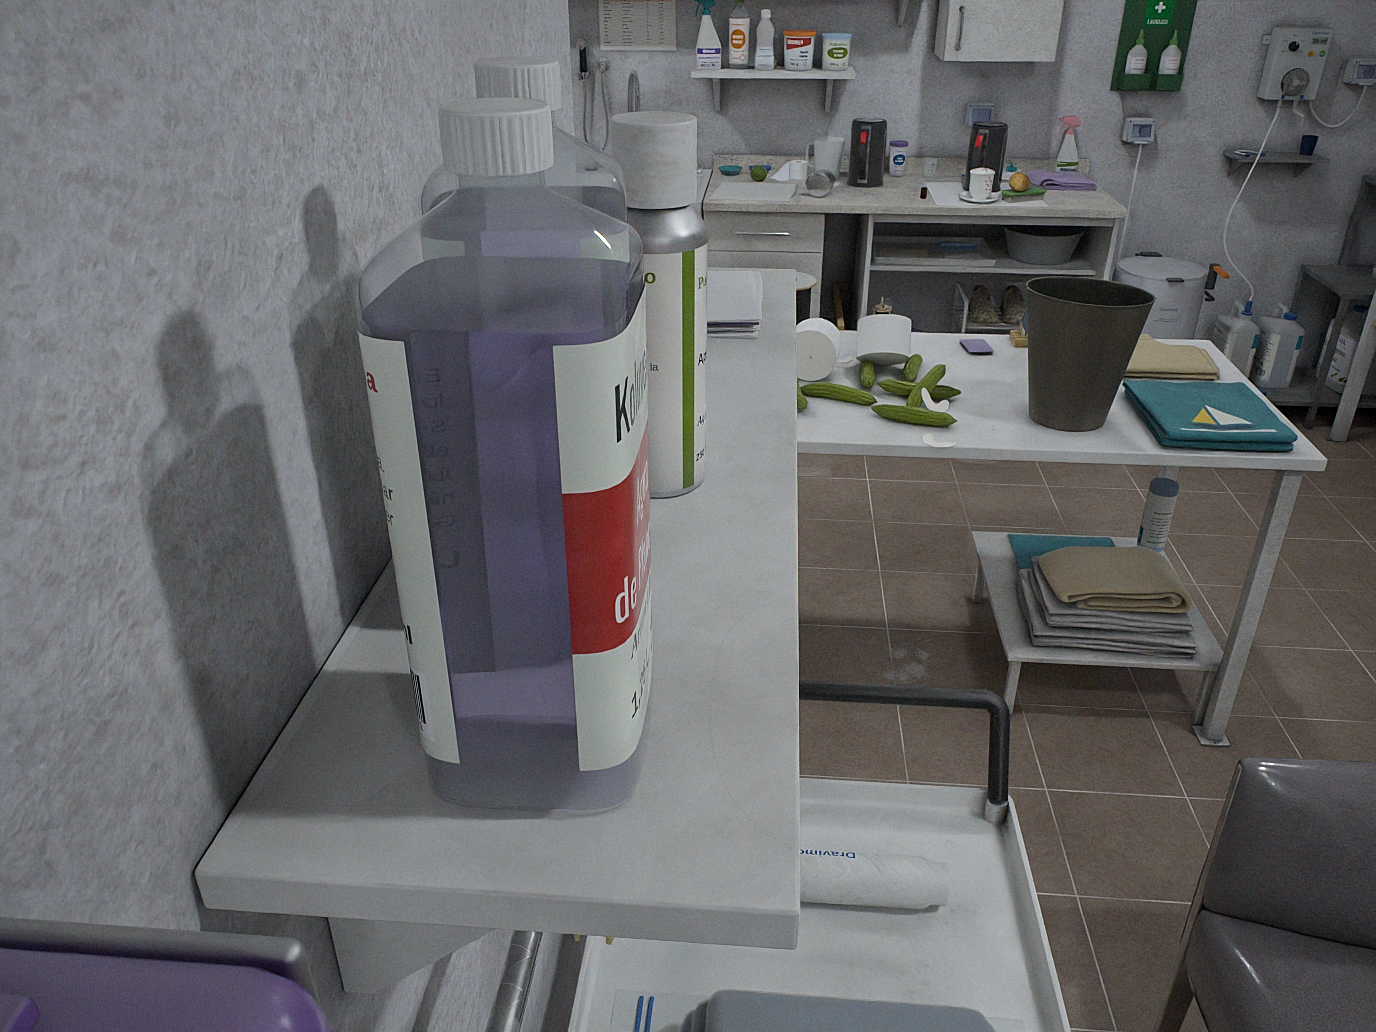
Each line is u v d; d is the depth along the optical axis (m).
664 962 1.123
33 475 0.302
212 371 0.395
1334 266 4.450
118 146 0.334
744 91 4.365
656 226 0.571
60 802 0.319
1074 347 2.332
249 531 0.428
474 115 0.318
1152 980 2.112
